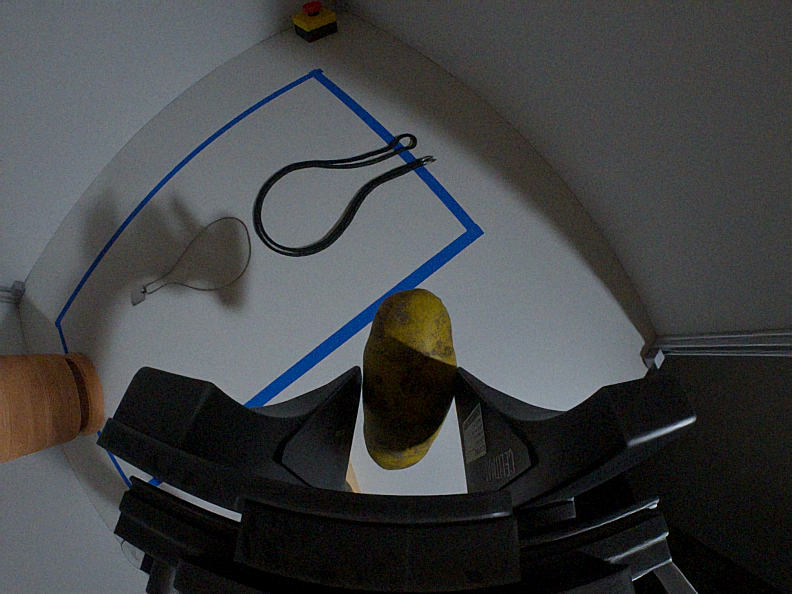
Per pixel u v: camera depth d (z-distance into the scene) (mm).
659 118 183
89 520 218
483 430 87
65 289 307
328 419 87
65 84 171
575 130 306
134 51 226
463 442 116
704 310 252
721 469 394
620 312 374
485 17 260
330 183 368
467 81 400
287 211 359
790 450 192
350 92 394
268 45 408
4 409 114
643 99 185
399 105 395
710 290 230
